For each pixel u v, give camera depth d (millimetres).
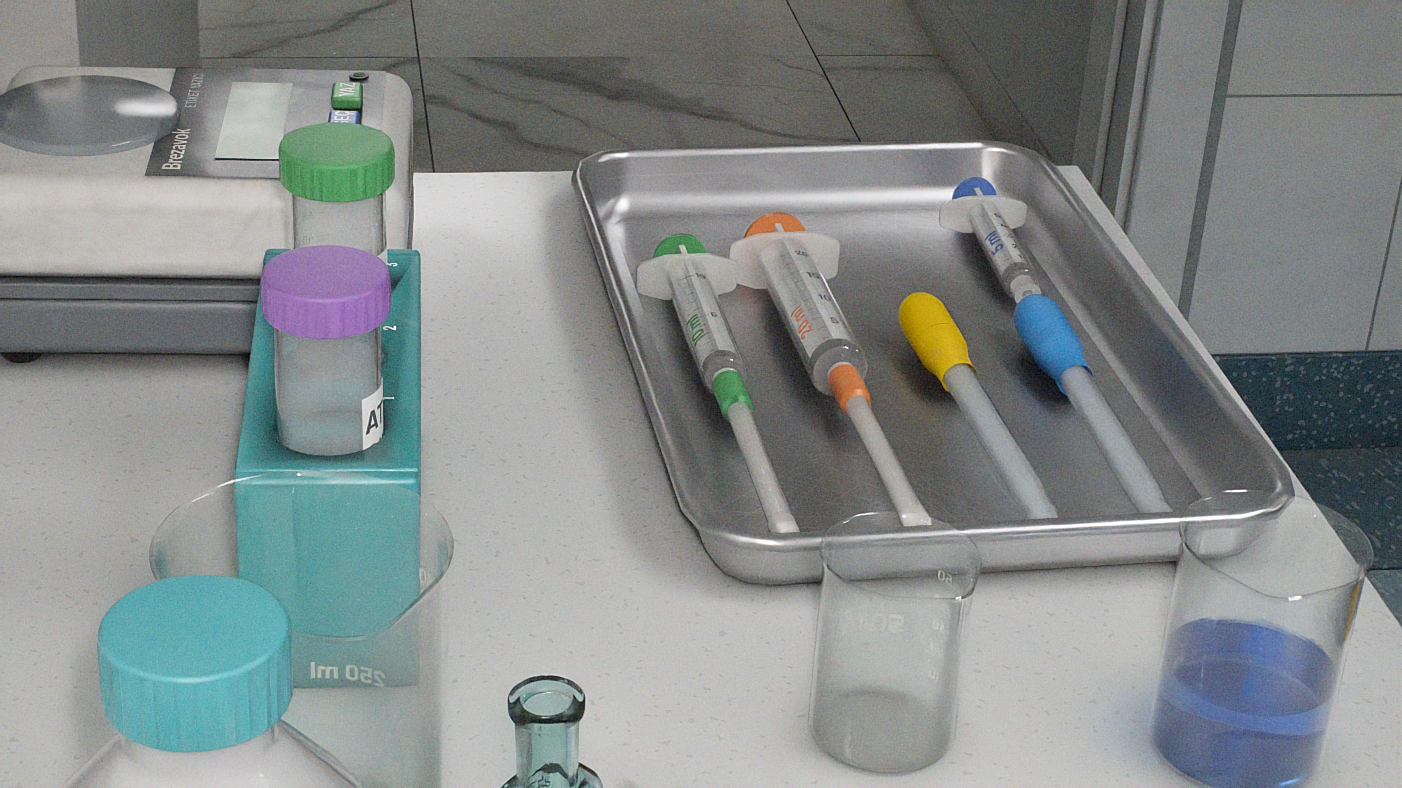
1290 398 2640
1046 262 958
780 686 702
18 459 790
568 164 3255
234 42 3582
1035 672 715
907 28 3789
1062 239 959
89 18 1301
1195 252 2538
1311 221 2540
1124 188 2487
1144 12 2394
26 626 708
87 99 872
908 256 959
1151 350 872
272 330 729
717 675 705
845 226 980
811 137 3383
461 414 831
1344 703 710
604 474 801
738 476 802
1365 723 701
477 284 919
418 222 965
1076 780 670
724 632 724
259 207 817
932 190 1004
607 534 769
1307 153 2499
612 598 737
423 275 923
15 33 1240
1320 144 2496
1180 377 848
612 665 706
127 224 815
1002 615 740
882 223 985
